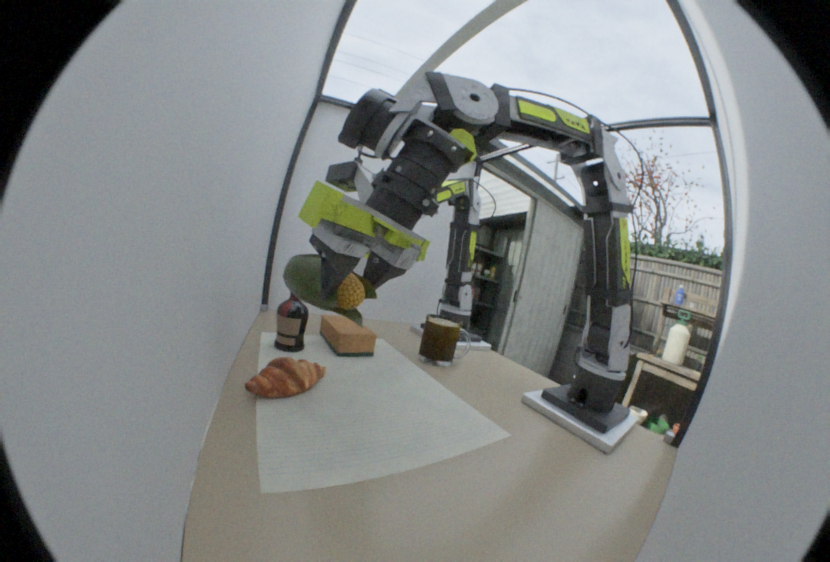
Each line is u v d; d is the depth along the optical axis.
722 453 0.070
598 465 0.248
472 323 3.854
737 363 0.107
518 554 0.130
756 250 0.082
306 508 0.141
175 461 0.094
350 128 0.180
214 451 0.152
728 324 0.190
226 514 0.104
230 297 0.272
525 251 2.029
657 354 1.540
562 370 2.714
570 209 2.155
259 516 0.117
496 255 3.319
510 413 0.374
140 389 0.069
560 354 2.766
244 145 0.171
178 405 0.115
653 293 1.846
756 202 0.068
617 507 0.170
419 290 0.897
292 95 0.267
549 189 1.948
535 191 1.871
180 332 0.125
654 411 1.682
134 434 0.056
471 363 0.598
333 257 0.194
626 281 0.308
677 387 1.519
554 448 0.286
